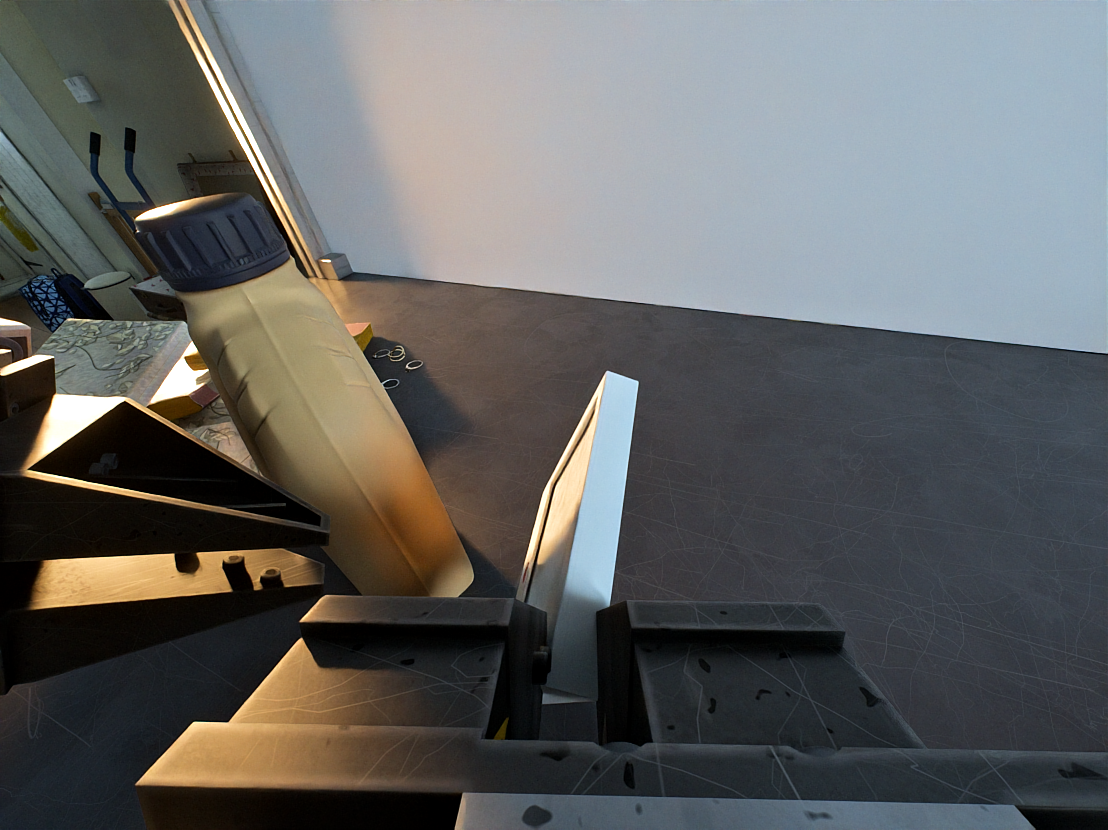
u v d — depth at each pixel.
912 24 0.323
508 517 0.326
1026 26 0.301
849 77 0.355
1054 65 0.306
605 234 0.534
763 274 0.481
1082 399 0.354
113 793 0.219
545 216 0.555
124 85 1.790
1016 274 0.386
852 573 0.264
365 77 0.545
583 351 0.495
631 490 0.332
